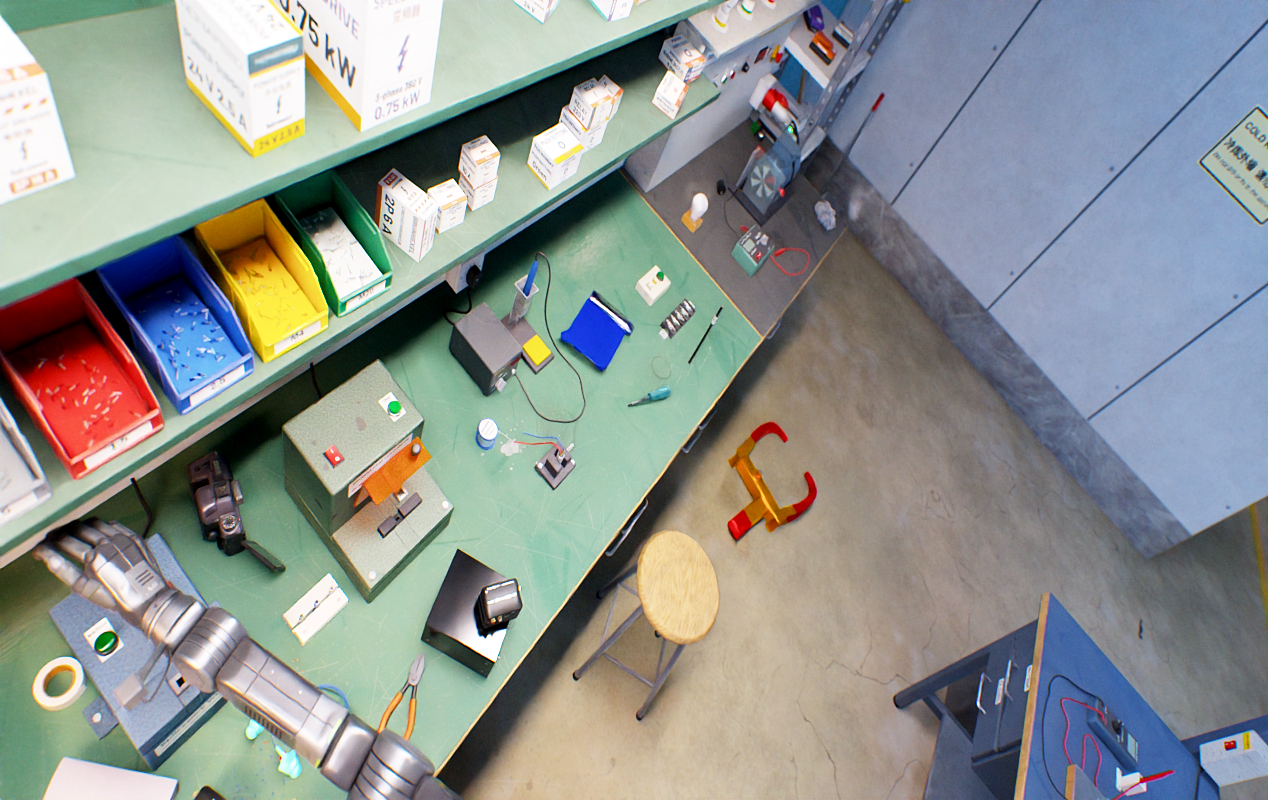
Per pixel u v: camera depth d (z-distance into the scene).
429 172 1.255
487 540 1.444
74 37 0.699
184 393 0.838
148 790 0.984
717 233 2.459
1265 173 3.218
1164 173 3.451
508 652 1.351
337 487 1.154
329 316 1.019
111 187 0.639
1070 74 3.524
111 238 0.616
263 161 0.732
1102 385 4.031
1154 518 4.151
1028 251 3.984
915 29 3.878
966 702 2.791
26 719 0.991
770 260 2.530
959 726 2.680
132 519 1.170
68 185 0.621
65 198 0.614
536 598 1.432
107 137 0.662
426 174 1.249
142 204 0.645
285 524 1.278
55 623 0.957
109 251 0.618
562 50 1.100
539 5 1.090
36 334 0.806
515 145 1.403
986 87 3.779
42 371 0.794
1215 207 3.382
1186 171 3.394
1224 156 3.284
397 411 1.259
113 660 0.965
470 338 1.565
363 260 1.073
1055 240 3.874
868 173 4.377
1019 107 3.721
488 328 1.602
